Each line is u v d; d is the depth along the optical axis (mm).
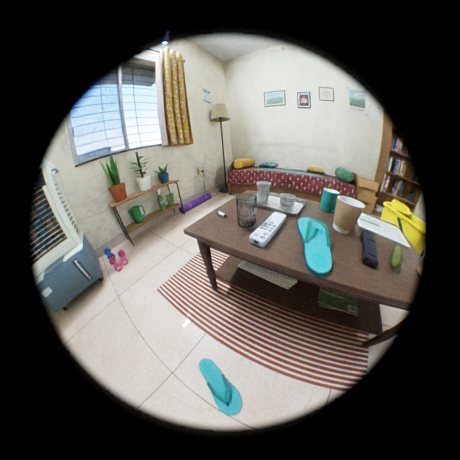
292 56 766
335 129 1208
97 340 347
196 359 374
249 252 320
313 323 440
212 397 241
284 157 1942
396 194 983
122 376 245
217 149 2050
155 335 450
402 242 231
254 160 2059
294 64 858
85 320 417
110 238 1028
